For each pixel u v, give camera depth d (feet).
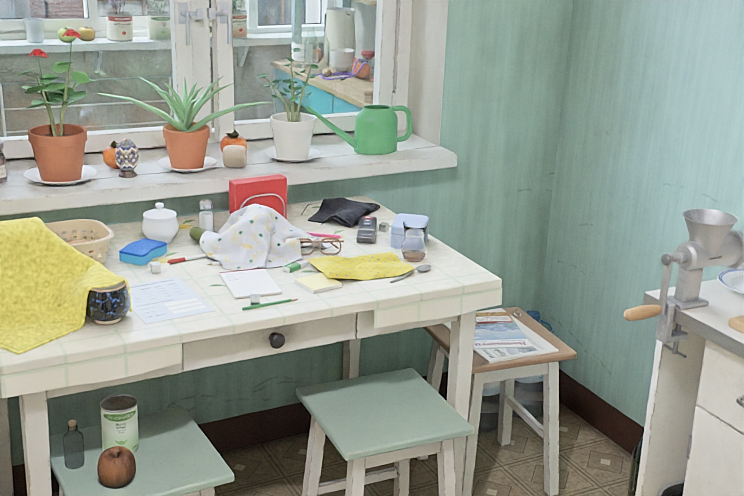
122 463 6.662
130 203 8.612
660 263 9.362
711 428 6.427
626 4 9.347
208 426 9.680
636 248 9.622
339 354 10.103
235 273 7.552
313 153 9.246
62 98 8.085
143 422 7.522
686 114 8.850
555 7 9.929
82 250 7.477
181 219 8.728
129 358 6.478
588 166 10.093
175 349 6.610
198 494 6.993
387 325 7.313
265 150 9.235
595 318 10.298
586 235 10.255
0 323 6.622
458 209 10.190
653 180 9.305
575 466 9.841
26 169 8.584
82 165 8.309
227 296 7.191
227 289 7.311
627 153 9.568
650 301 6.627
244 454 9.827
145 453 7.133
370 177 9.600
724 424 6.325
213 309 6.963
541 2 9.837
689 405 7.142
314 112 9.152
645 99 9.271
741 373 6.146
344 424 7.576
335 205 9.049
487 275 7.740
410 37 10.063
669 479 7.301
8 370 6.154
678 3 8.786
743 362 6.120
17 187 8.109
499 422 10.100
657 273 9.414
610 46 9.601
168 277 7.489
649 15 9.105
